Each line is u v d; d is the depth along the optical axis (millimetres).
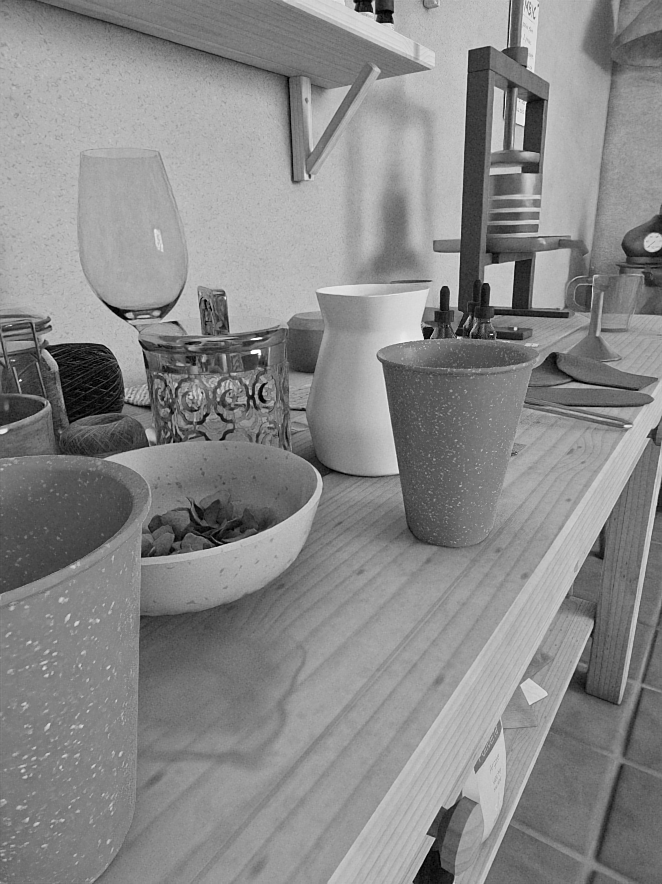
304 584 297
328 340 417
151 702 222
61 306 620
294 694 226
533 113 1082
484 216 927
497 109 1463
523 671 474
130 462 336
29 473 176
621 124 2337
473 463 300
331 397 412
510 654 277
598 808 1082
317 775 192
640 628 1560
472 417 288
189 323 419
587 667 1428
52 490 177
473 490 309
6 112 545
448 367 352
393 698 222
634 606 1224
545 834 1040
